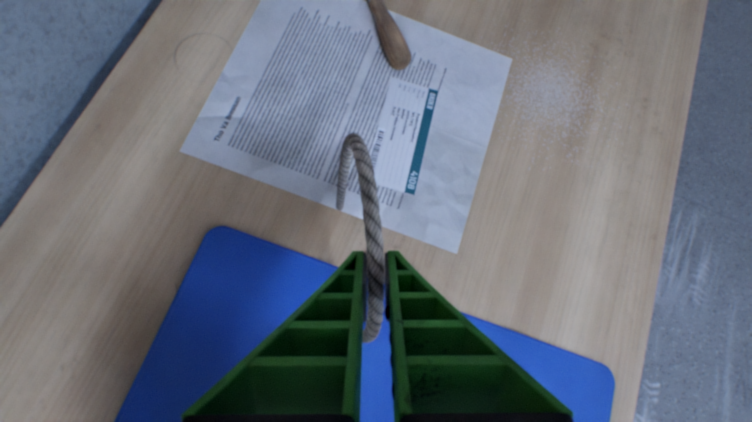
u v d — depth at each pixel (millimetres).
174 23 457
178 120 429
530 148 480
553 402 77
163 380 361
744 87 1752
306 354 104
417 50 492
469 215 447
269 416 74
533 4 537
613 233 466
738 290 1492
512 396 87
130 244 390
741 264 1522
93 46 422
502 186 462
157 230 397
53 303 368
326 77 465
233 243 400
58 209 389
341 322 102
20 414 343
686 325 1427
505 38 516
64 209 390
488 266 435
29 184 416
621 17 553
